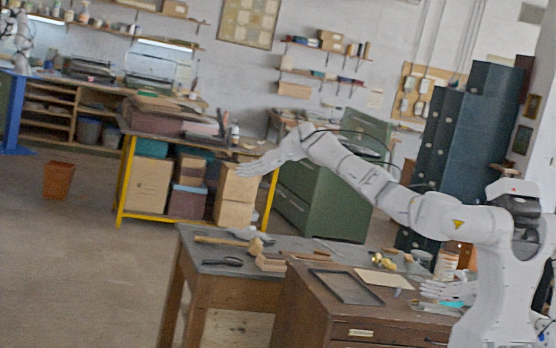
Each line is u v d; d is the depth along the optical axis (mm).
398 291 2675
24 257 4970
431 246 6244
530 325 1932
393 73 9977
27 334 3914
